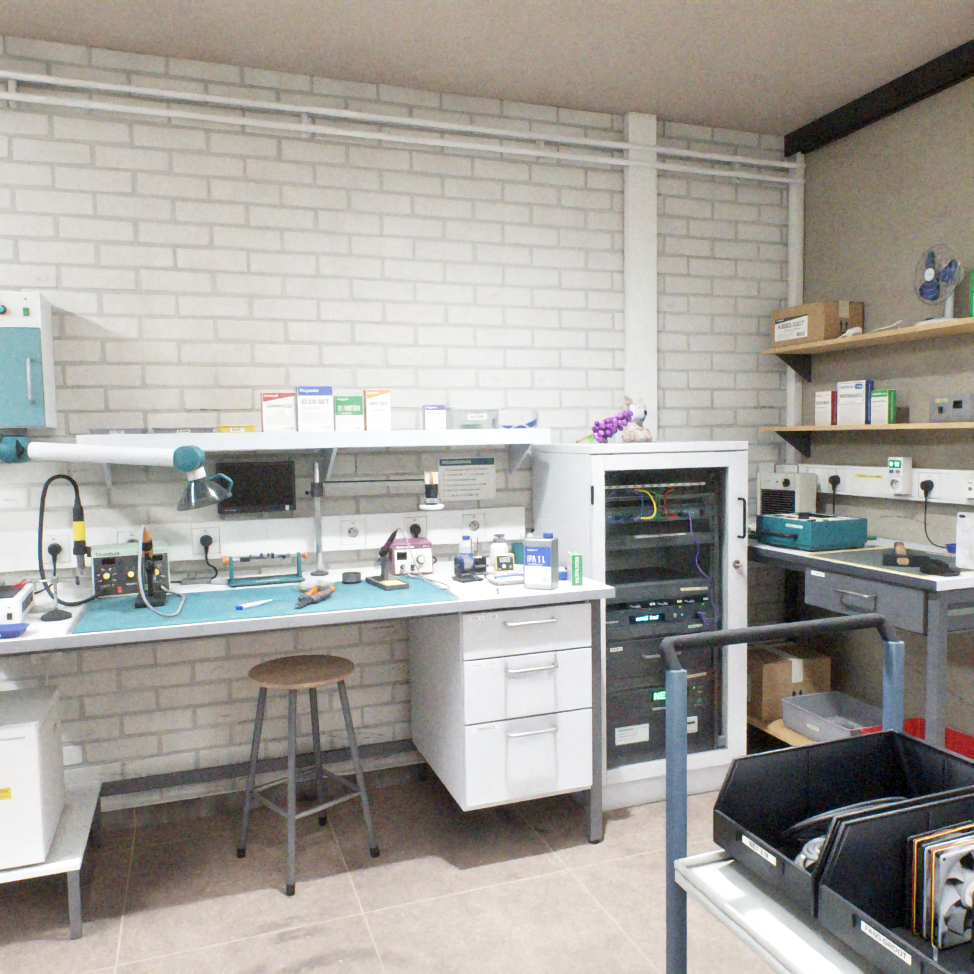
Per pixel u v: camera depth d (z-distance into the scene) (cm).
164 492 262.9
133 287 256.2
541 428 277.8
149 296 258.1
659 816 266.5
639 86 283.8
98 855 247.6
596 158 300.5
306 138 271.4
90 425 254.4
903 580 225.6
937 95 273.2
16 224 244.7
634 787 273.7
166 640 204.6
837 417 304.5
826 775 129.6
